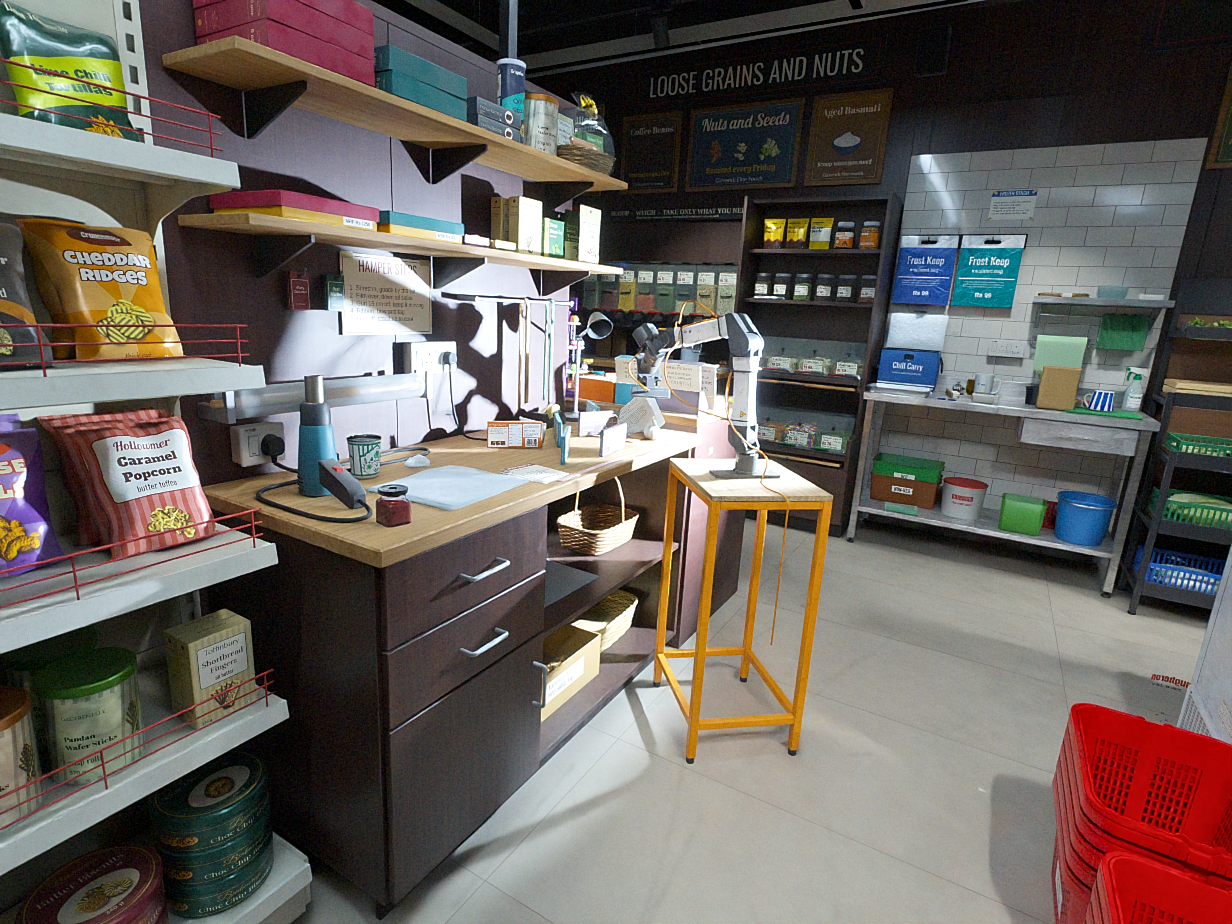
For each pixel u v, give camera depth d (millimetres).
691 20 4259
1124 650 2684
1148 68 3181
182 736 1141
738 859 1559
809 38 3922
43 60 994
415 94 1419
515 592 1482
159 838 1165
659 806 1712
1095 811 1182
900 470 3782
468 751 1428
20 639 874
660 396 2068
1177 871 1096
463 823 1455
